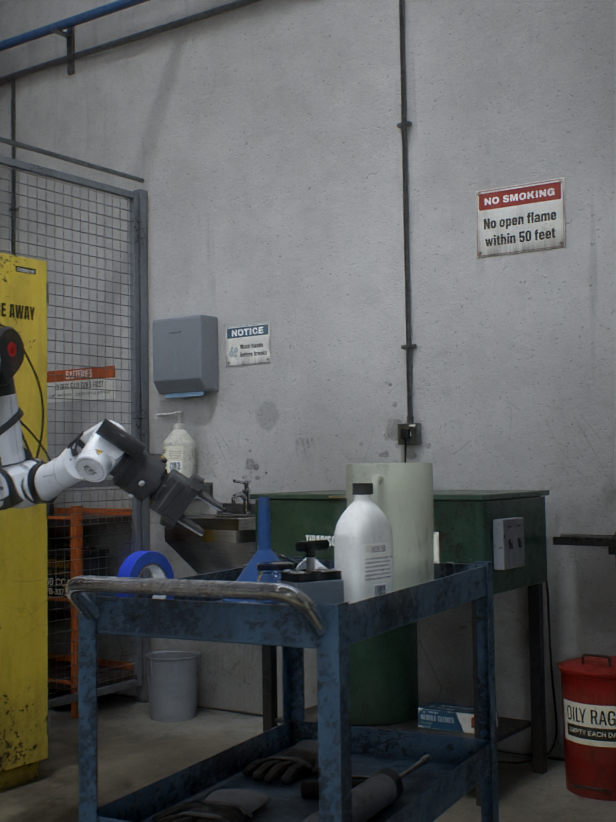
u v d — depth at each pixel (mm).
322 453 4645
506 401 4175
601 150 3997
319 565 2240
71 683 4827
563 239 4064
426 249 4396
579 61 4058
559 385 4056
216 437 4978
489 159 4252
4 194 5870
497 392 4197
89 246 5488
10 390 2276
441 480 4320
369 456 4512
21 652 3781
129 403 5293
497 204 4221
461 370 4288
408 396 4388
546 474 4073
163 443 4952
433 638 4315
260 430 4837
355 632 1623
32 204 5740
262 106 4896
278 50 4856
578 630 3982
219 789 2069
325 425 4642
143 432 5162
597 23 4023
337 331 4624
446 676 4277
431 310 4373
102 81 5477
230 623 1647
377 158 4542
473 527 3509
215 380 4956
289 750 2248
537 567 3818
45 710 3856
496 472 4188
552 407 4069
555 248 4085
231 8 4963
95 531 5392
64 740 4412
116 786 3763
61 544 5525
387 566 1913
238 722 4675
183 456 4911
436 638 4308
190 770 2028
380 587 1895
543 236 4109
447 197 4350
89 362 4934
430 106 4409
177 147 5176
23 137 5799
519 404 4144
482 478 4220
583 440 3997
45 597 3879
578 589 3987
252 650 4818
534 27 4164
